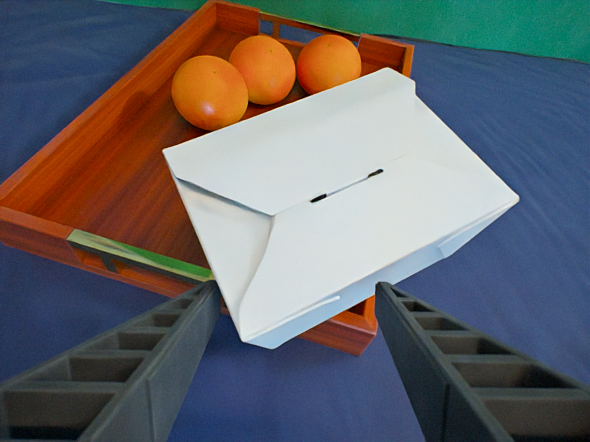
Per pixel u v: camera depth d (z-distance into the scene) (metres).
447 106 0.458
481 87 0.497
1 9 0.489
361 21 0.549
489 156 0.404
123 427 0.071
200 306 0.125
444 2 0.527
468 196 0.152
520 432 0.075
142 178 0.319
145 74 0.372
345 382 0.238
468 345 0.102
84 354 0.090
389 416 0.228
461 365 0.088
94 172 0.317
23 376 0.080
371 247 0.141
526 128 0.447
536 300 0.293
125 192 0.307
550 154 0.418
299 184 0.151
